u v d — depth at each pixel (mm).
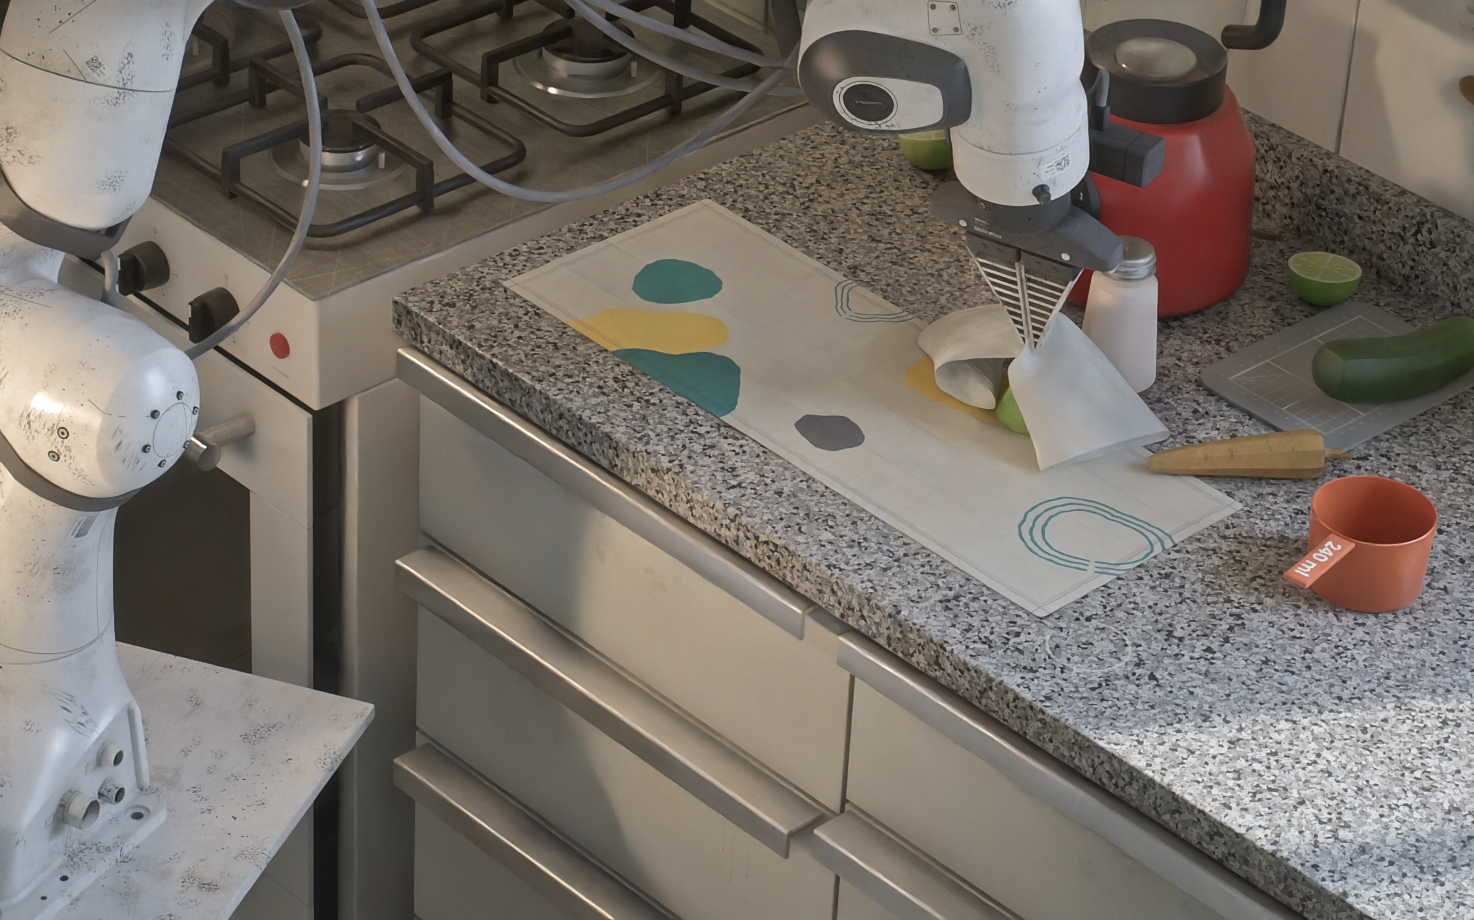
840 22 2626
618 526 2911
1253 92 3152
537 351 2925
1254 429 2900
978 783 2712
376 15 2615
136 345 2543
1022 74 2621
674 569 2879
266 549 3174
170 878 2699
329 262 3069
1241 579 2739
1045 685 2622
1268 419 2906
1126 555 2753
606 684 2954
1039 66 2620
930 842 2769
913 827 2777
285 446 3107
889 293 3026
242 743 2827
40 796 2654
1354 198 3084
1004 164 2674
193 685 2880
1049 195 2683
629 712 2927
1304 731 2599
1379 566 2693
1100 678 2633
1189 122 2968
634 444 2830
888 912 2827
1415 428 2915
